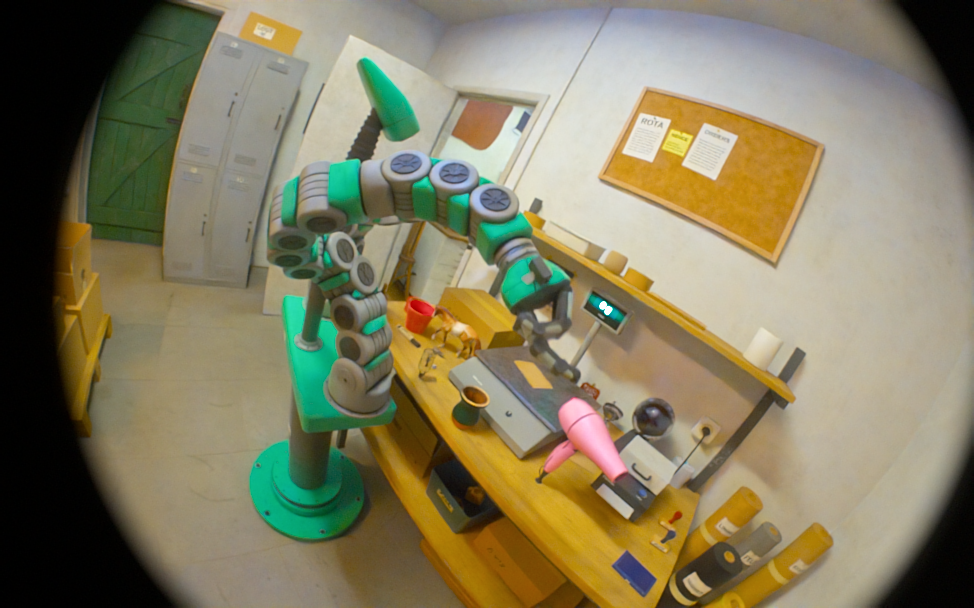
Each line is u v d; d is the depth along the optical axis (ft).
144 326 3.468
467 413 2.596
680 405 3.470
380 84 1.801
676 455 3.410
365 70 1.726
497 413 2.854
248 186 5.416
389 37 6.762
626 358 3.960
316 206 1.251
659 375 3.674
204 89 3.586
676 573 2.098
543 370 3.687
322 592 2.309
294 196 1.281
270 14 4.303
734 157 3.179
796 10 2.124
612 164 4.199
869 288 2.203
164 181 4.717
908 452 1.572
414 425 3.843
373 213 1.428
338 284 2.058
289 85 4.917
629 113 4.107
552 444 3.023
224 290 5.903
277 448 3.648
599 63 4.438
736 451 2.973
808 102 2.560
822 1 1.705
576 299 4.475
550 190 4.880
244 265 6.175
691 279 3.529
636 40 4.027
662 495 2.867
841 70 2.190
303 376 2.264
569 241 3.769
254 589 1.814
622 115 4.175
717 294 3.325
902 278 1.932
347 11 5.555
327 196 1.293
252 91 4.401
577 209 4.562
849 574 1.261
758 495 2.700
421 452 3.775
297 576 2.309
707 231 3.431
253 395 4.280
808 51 2.435
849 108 2.218
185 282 5.095
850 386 2.254
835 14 1.727
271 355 5.328
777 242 2.873
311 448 2.927
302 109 6.393
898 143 1.847
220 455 2.993
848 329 2.340
